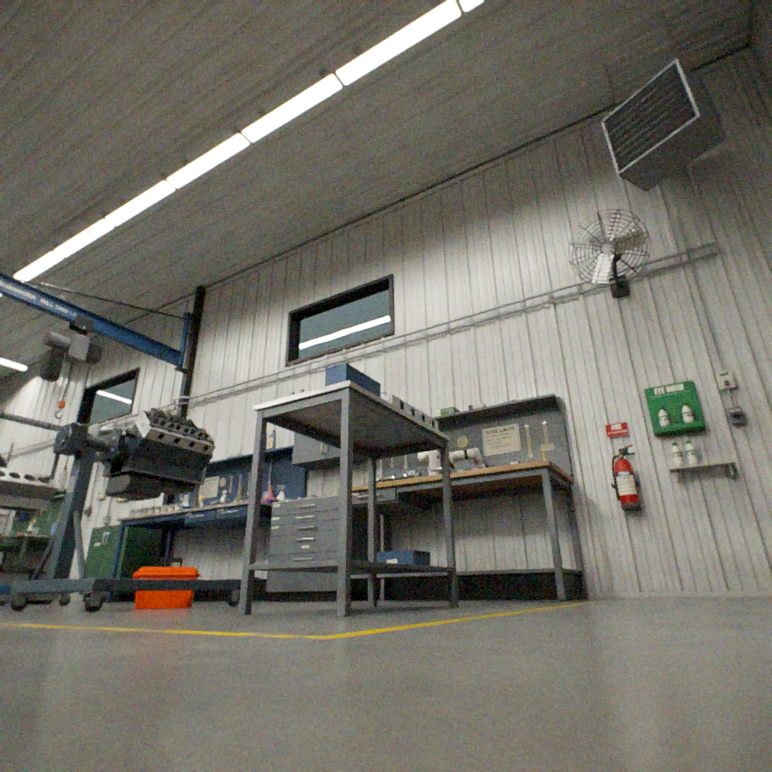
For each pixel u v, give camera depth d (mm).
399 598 4455
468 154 5476
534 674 482
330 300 6220
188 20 4144
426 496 4427
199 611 2328
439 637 873
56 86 4665
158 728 308
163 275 7477
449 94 4817
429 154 5477
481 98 4861
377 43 4126
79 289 7798
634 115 3897
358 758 247
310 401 2055
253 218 6365
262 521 5054
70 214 6263
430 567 2232
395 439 2655
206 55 4436
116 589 2529
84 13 4102
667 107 3691
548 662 559
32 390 9956
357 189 5940
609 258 3963
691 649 655
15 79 4618
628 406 3983
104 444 2929
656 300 4139
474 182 5600
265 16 4141
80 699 397
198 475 3329
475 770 228
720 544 3391
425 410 4974
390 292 5705
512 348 4691
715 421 3639
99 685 457
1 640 942
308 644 789
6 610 2971
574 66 4576
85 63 4488
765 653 606
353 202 6129
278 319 6642
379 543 4732
